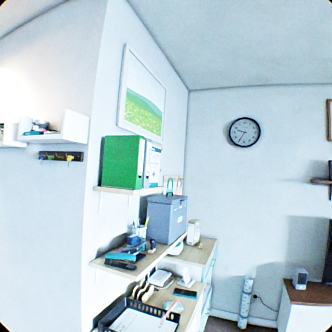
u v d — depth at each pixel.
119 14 0.952
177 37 1.302
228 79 1.852
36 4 0.973
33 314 0.917
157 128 1.433
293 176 1.752
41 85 0.983
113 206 1.003
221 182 1.989
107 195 0.955
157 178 1.086
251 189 1.881
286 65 1.496
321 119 1.688
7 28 1.151
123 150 0.832
